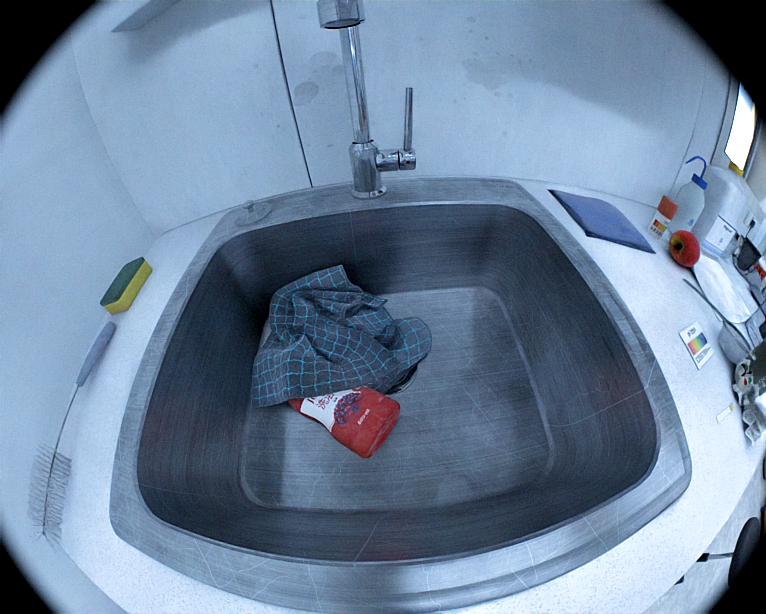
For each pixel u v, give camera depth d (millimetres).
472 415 310
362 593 89
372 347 331
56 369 162
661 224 247
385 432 283
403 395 337
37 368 124
